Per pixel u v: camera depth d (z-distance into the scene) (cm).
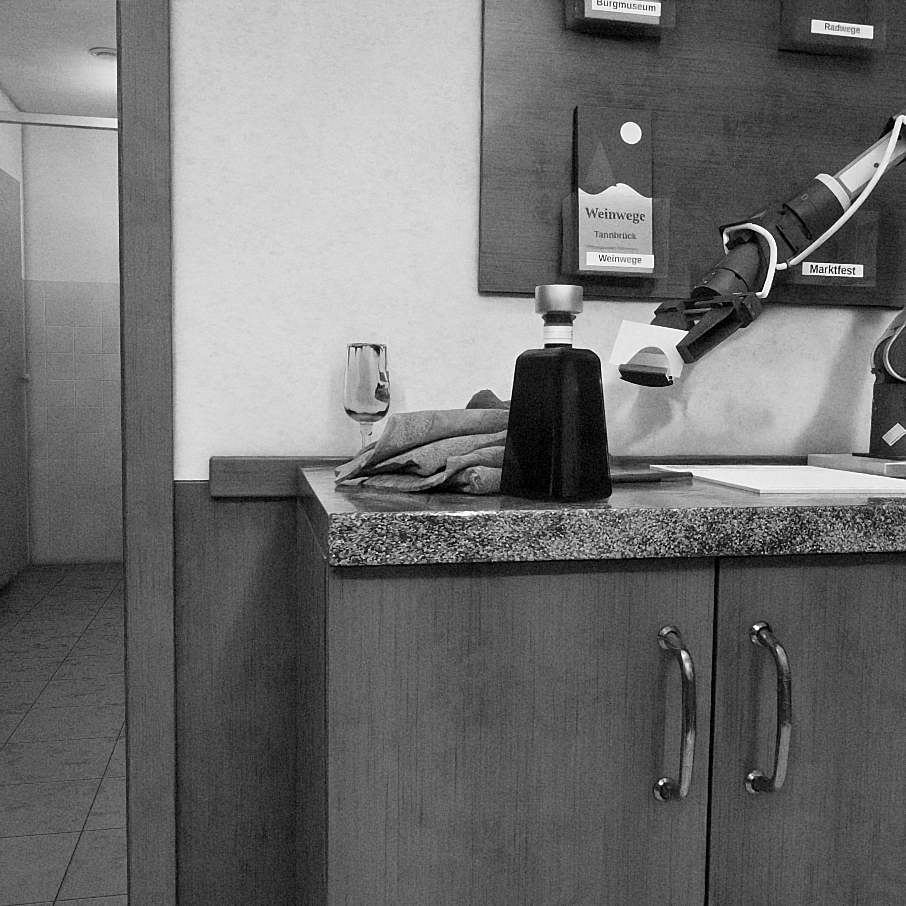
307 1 114.2
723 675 78.9
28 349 527.0
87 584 484.3
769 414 131.2
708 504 77.8
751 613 79.1
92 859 199.7
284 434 117.3
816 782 81.6
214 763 118.3
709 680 78.7
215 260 114.1
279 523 117.9
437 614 73.3
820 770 81.6
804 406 132.3
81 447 536.6
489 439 86.3
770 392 131.0
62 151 523.5
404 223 118.6
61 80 461.6
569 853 77.1
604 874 77.9
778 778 76.2
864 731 82.2
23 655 353.0
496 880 75.9
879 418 114.1
